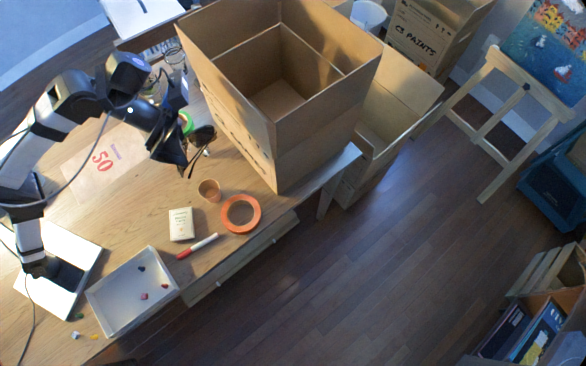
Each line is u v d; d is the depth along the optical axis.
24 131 0.438
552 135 1.673
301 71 0.928
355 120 0.834
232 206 0.853
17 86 2.068
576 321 0.851
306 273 1.514
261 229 0.844
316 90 0.923
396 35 1.761
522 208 1.656
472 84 1.384
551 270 1.264
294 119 0.573
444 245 1.571
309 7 0.720
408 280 1.498
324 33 0.735
